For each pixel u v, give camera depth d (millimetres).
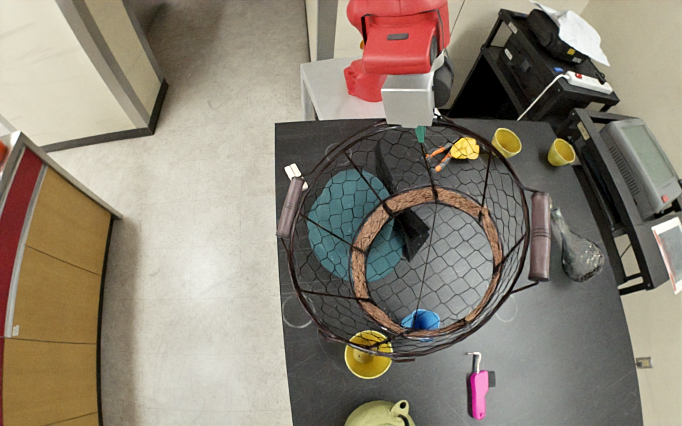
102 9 1128
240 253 1568
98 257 1302
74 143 1729
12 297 688
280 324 1419
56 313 909
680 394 701
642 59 956
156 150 1818
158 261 1489
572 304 682
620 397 546
